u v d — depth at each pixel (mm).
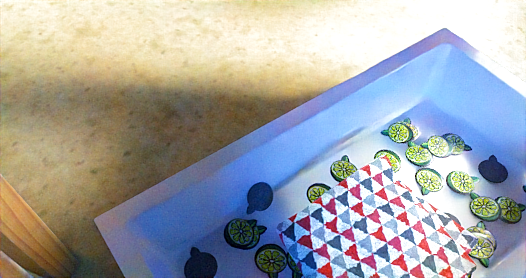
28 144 728
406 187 614
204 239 571
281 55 875
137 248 465
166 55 864
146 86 814
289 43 897
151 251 515
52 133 743
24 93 794
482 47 910
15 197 440
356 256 528
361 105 635
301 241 531
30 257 499
